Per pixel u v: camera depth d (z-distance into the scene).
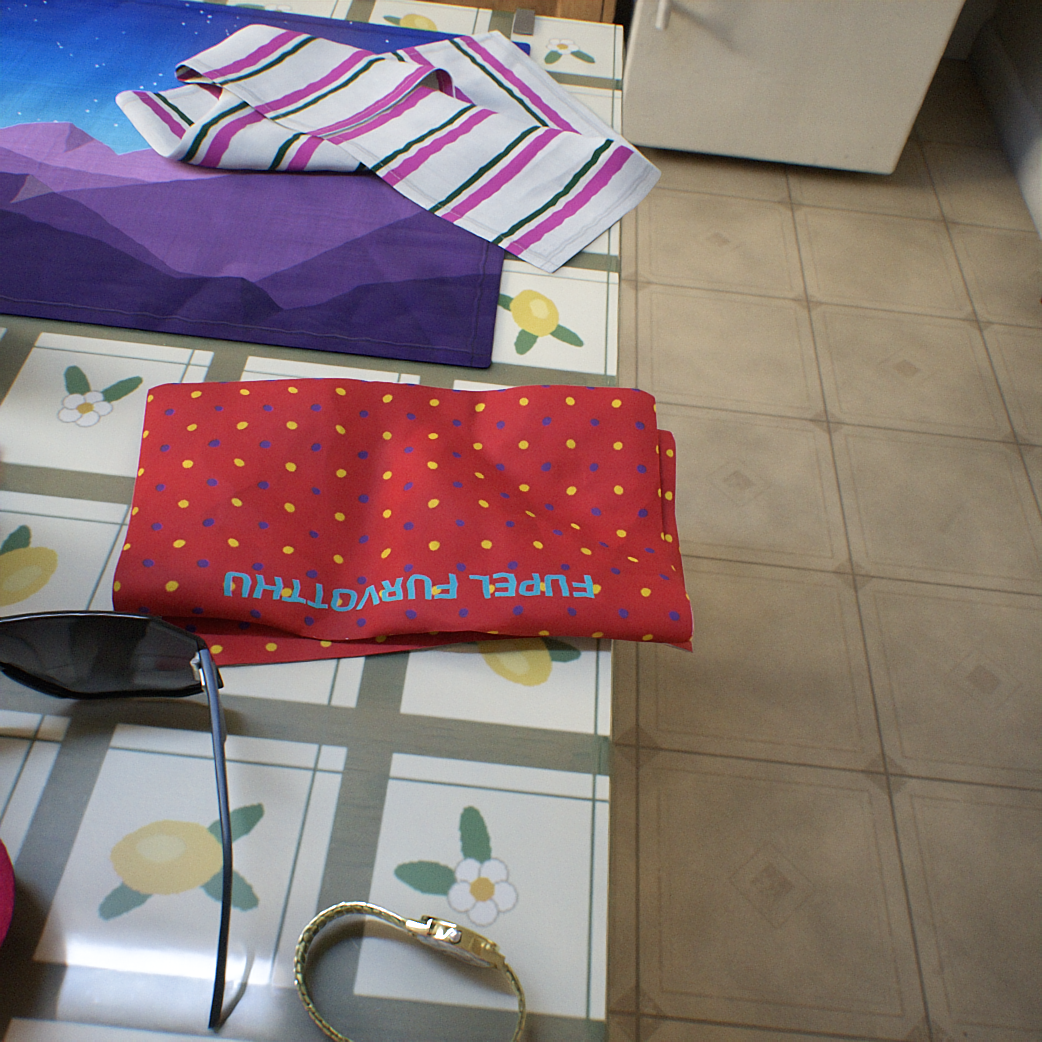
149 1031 0.326
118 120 0.647
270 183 0.618
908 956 1.108
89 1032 0.324
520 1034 0.321
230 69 0.672
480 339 0.545
